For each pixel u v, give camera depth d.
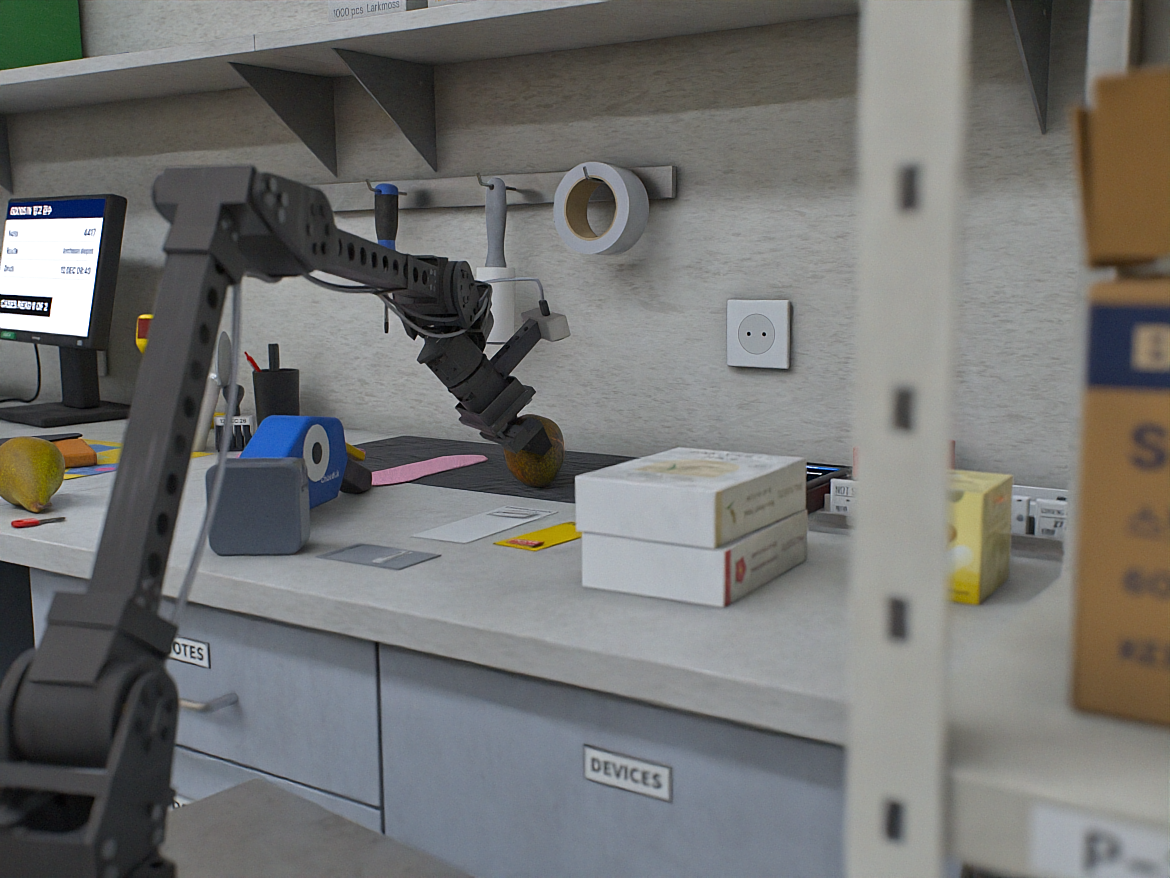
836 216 1.489
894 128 0.424
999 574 1.013
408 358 1.898
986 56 1.371
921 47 0.415
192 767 1.175
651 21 1.469
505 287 1.689
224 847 0.915
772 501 1.045
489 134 1.759
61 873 0.710
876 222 0.431
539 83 1.701
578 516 1.026
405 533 1.238
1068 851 0.426
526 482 1.453
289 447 1.250
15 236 2.192
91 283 2.001
